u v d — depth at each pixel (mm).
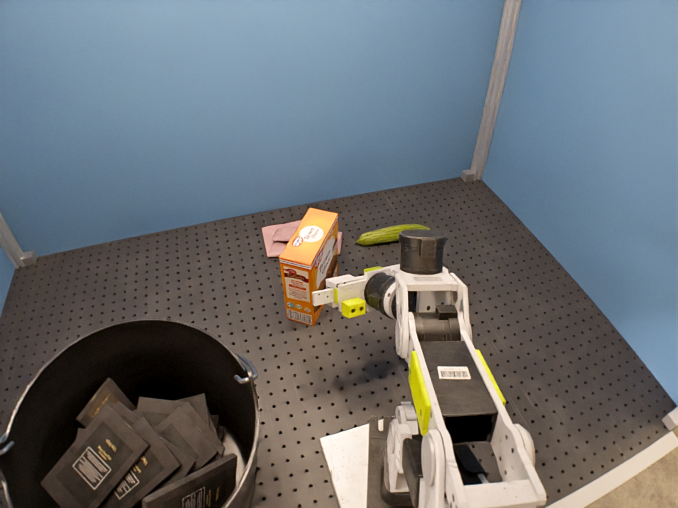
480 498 258
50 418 514
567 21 801
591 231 881
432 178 1244
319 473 637
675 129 627
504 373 777
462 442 350
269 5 795
